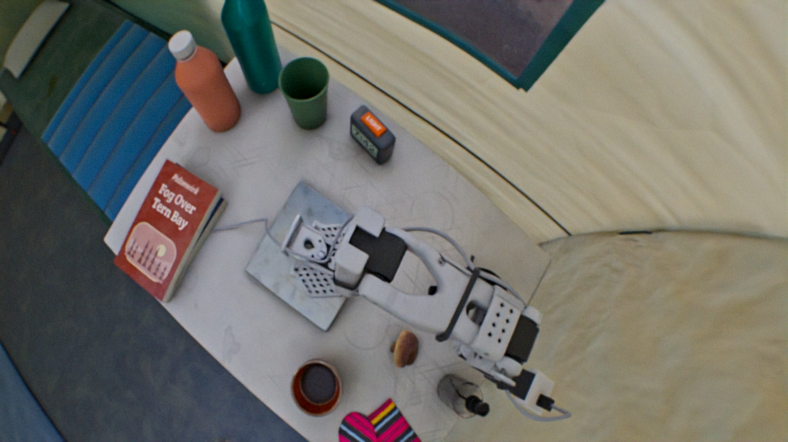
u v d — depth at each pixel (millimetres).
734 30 84
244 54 429
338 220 510
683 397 233
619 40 198
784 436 106
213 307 519
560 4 215
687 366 245
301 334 518
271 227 509
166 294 485
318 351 517
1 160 1419
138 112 950
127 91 955
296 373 463
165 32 1359
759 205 173
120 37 968
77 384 1372
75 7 1037
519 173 638
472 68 426
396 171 531
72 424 1362
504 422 550
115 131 947
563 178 522
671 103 201
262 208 527
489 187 798
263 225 526
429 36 420
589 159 411
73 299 1392
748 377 164
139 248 483
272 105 536
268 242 508
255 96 536
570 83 302
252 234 525
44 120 1005
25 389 1349
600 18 193
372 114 472
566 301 569
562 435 392
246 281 521
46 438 1335
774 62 69
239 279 521
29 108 1009
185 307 519
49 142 948
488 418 609
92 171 940
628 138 298
